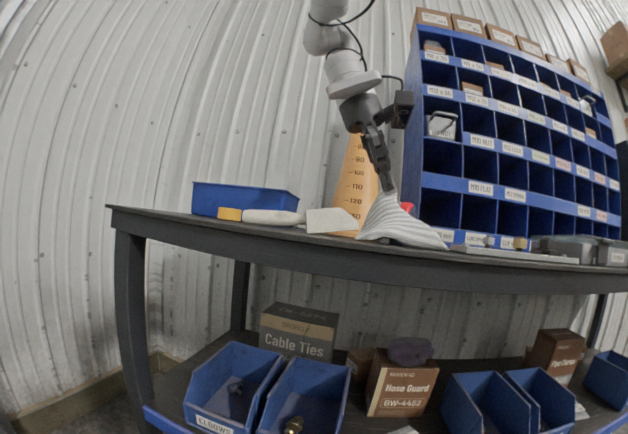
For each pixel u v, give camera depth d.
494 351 0.778
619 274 0.183
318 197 0.944
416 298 0.868
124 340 0.357
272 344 0.665
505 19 0.809
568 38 0.691
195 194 0.583
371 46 0.950
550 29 0.735
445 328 0.835
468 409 0.351
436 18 0.579
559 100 0.467
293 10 1.045
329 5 0.307
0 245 0.306
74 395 0.480
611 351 0.323
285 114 1.007
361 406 0.513
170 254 1.082
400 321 0.871
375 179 0.594
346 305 0.916
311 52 0.412
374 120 0.380
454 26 0.569
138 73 0.768
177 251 1.073
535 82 0.488
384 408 0.468
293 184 0.982
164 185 1.086
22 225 0.394
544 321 0.717
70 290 0.589
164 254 1.088
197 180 1.068
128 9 0.568
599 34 0.593
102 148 0.702
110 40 0.564
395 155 0.913
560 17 0.701
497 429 0.333
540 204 0.484
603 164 0.426
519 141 0.534
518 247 0.291
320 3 0.307
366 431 0.414
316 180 0.966
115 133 0.749
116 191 0.810
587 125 0.486
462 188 0.535
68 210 0.584
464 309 0.825
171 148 1.089
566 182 0.496
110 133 0.724
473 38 0.535
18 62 0.236
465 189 0.533
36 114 0.379
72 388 0.493
